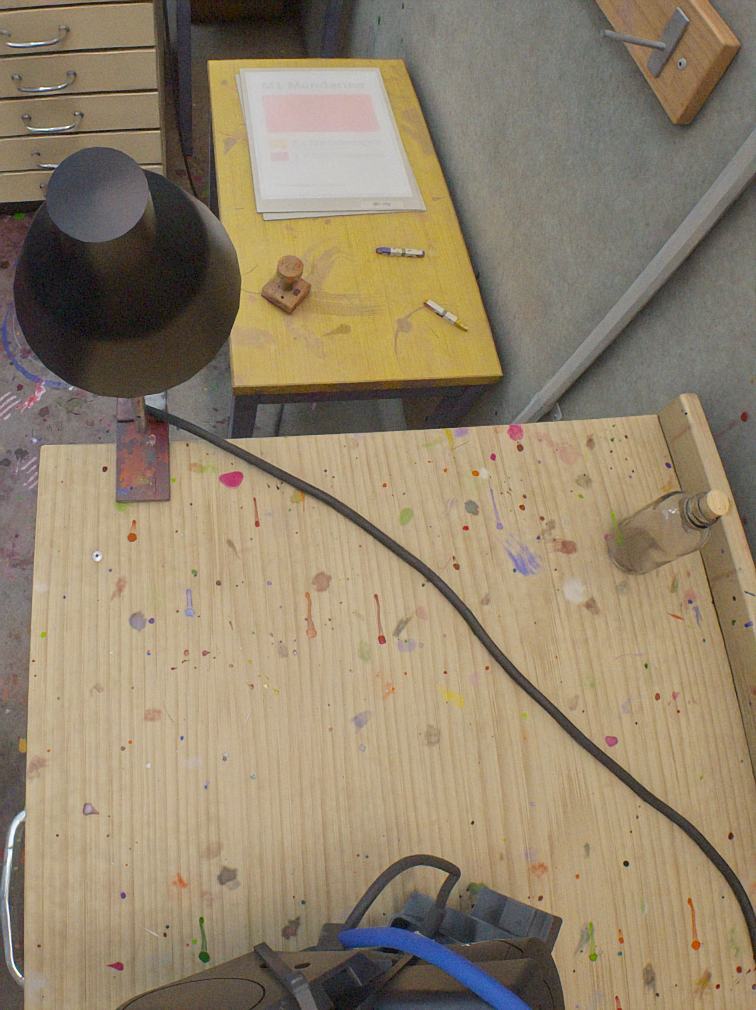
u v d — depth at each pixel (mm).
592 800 359
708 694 384
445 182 978
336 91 1070
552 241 712
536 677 399
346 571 438
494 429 485
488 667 404
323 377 823
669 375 524
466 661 406
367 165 988
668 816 346
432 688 399
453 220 942
